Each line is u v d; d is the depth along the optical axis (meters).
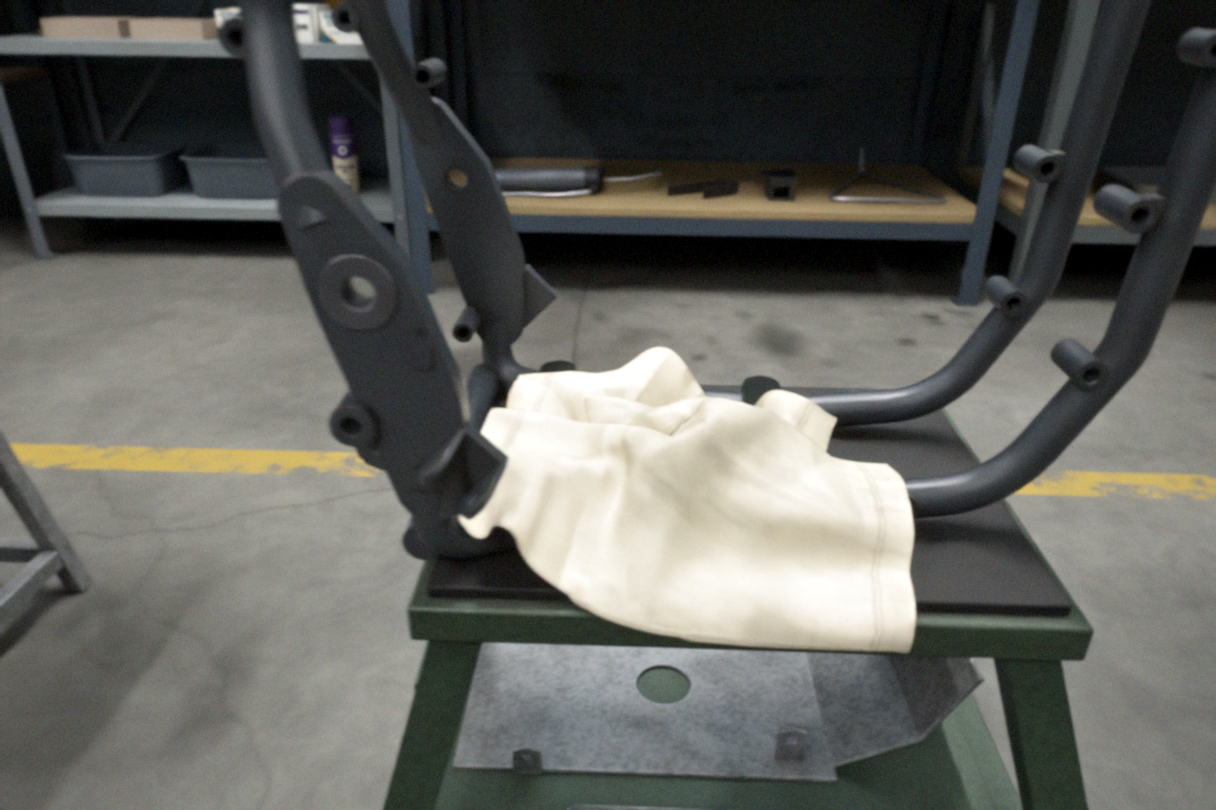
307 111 0.416
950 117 2.548
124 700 0.981
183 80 2.571
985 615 0.494
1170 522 1.321
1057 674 0.506
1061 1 2.403
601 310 2.099
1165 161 2.583
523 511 0.493
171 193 2.456
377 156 2.651
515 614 0.493
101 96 2.598
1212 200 2.182
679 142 2.603
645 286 2.258
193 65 2.551
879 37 2.459
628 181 2.339
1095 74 0.546
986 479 0.535
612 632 0.496
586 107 2.568
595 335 1.957
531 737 0.733
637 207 2.091
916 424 0.682
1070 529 1.302
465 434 0.461
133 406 1.623
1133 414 1.641
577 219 2.094
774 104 2.547
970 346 0.633
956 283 2.308
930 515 0.544
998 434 1.564
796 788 0.696
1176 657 1.062
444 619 0.496
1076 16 1.861
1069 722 0.511
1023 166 0.576
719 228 2.093
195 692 0.993
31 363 1.788
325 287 0.425
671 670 0.810
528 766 0.701
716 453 0.519
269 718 0.960
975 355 0.630
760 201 2.158
